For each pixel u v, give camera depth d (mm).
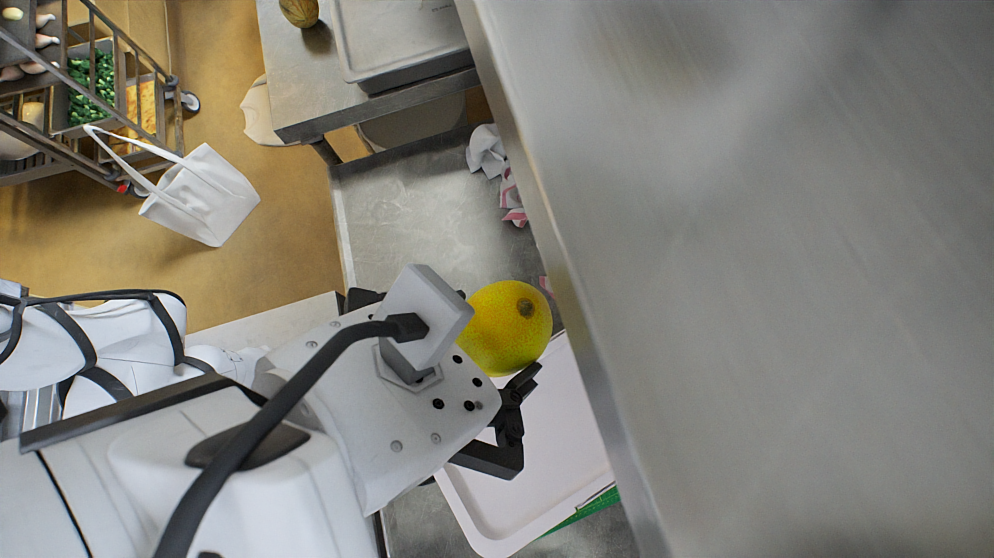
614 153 80
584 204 78
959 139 72
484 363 279
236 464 92
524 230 937
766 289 69
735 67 82
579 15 91
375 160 1048
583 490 453
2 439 1113
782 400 64
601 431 91
